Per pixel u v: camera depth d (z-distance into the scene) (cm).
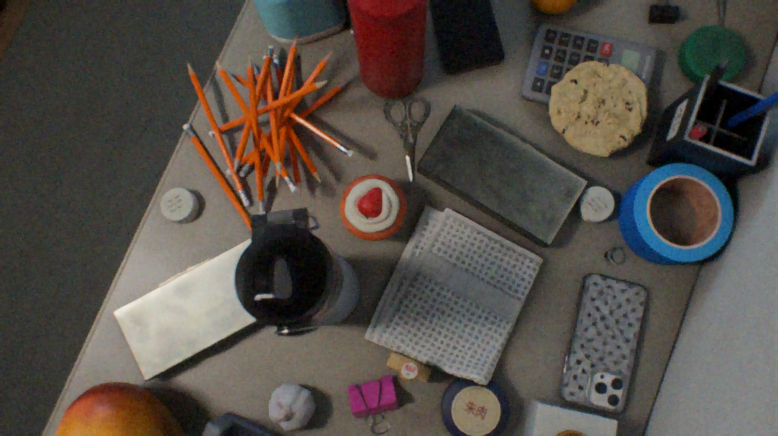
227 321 65.2
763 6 72.0
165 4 158.4
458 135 67.5
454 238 67.7
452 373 64.4
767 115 59.6
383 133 70.9
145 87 155.1
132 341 65.1
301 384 66.9
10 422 143.6
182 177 70.7
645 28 72.0
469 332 66.2
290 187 65.0
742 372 51.8
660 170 64.3
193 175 70.7
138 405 59.2
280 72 71.4
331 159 70.6
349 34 72.8
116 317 65.6
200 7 158.0
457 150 67.3
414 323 66.4
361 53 63.0
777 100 58.1
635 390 65.9
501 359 66.7
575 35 70.3
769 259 54.6
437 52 72.2
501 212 66.2
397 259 68.7
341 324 67.8
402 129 70.5
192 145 71.3
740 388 51.1
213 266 66.1
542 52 70.2
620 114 66.9
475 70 71.7
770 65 70.6
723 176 64.3
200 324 65.2
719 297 61.0
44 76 156.3
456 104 68.1
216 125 69.4
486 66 71.5
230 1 158.0
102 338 68.2
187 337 65.0
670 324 66.8
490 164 67.0
